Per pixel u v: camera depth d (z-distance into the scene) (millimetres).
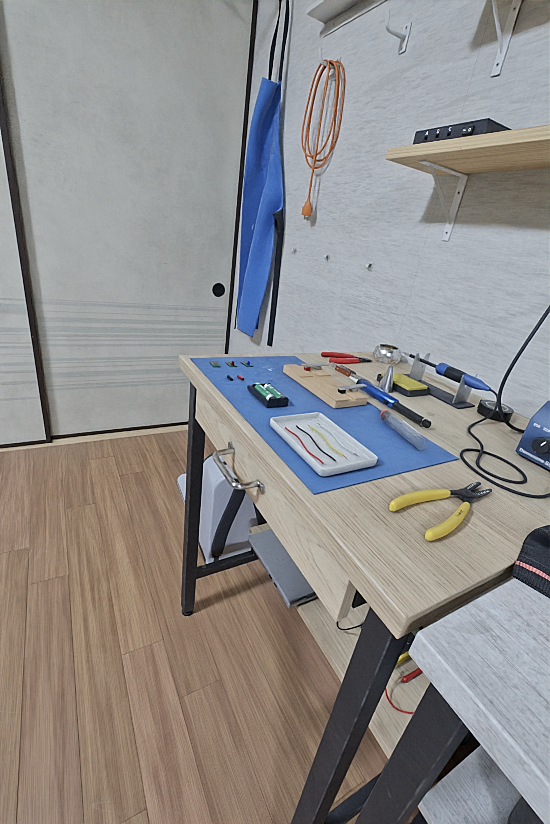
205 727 810
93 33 1197
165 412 1910
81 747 750
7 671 851
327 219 1147
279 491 422
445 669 245
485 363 761
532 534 375
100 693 839
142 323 1663
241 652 965
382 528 357
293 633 1032
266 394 572
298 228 1284
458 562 331
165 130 1397
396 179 908
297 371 693
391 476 443
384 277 972
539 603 302
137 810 682
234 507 1101
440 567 322
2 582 1044
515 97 667
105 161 1353
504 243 707
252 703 864
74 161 1312
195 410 757
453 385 814
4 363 1454
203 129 1453
